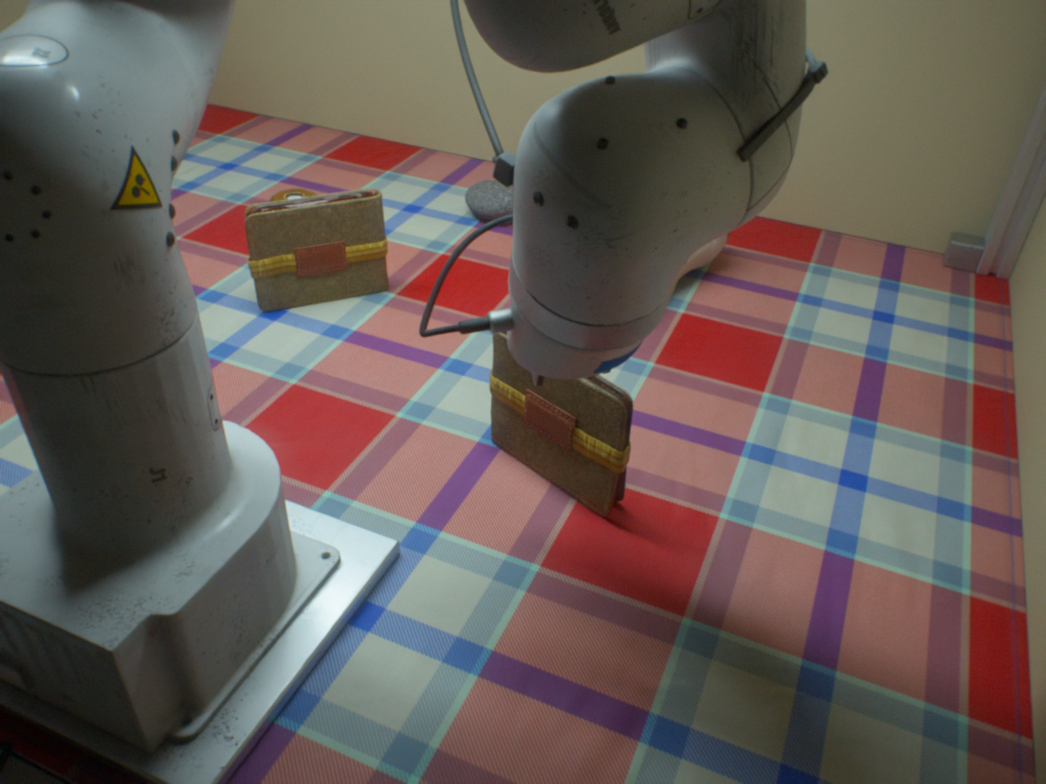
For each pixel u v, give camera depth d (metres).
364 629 0.463
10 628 0.373
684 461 0.585
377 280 0.742
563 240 0.332
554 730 0.419
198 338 0.368
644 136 0.312
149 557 0.384
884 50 0.780
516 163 0.343
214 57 0.398
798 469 0.584
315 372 0.652
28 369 0.328
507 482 0.561
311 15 0.994
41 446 0.356
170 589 0.372
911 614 0.486
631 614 0.478
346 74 1.018
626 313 0.368
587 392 0.503
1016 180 0.767
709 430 0.614
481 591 0.487
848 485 0.572
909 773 0.409
